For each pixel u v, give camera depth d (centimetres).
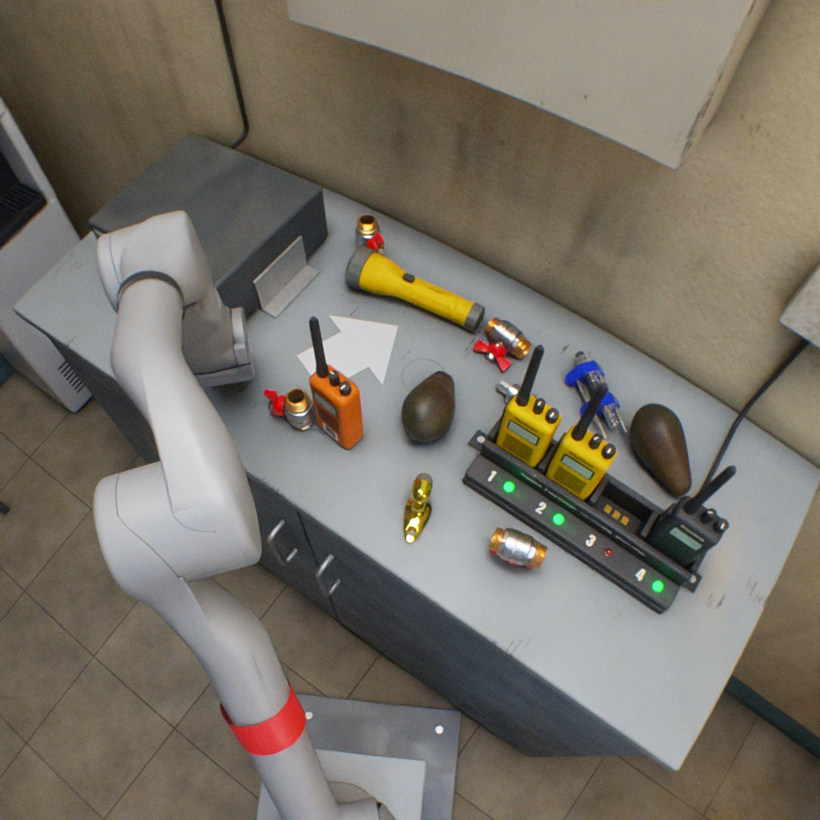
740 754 145.0
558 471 68.9
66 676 163.4
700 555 63.3
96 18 88.0
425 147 75.6
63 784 154.4
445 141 72.7
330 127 82.4
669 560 67.1
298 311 86.3
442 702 155.3
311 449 79.4
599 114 47.8
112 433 185.7
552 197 70.1
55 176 152.1
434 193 81.9
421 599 82.3
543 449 68.0
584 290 79.6
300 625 163.7
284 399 77.1
